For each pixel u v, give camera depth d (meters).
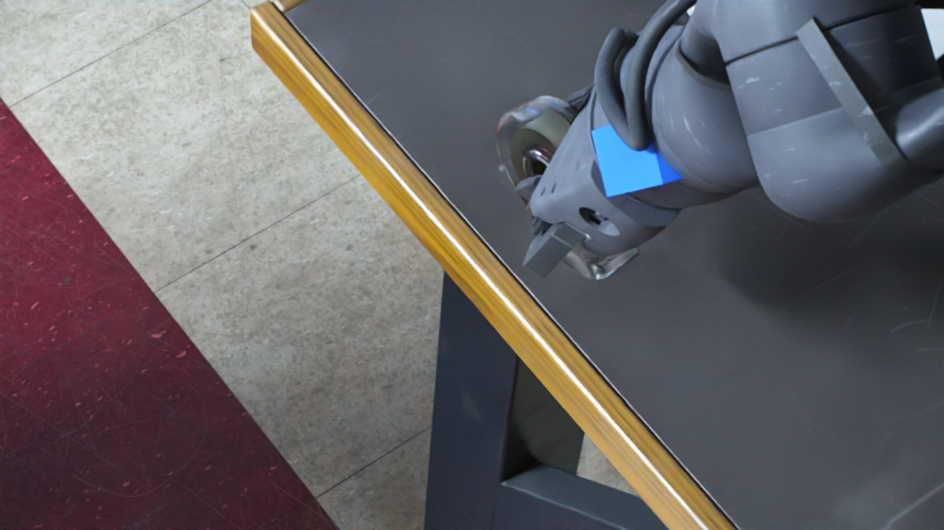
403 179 1.230
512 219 1.219
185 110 2.393
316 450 2.182
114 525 2.133
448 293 1.518
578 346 1.178
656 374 1.170
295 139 2.377
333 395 2.215
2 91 2.400
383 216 2.328
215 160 2.360
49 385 2.212
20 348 2.233
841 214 0.734
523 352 1.206
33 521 2.133
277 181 2.348
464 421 1.630
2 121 2.379
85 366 2.224
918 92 0.716
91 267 2.286
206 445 2.181
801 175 0.725
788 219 1.224
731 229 1.219
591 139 0.911
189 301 2.267
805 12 0.710
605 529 1.503
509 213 1.221
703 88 0.796
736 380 1.169
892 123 0.708
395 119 1.252
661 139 0.834
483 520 1.714
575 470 1.724
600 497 1.537
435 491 1.780
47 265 2.285
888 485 1.139
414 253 2.305
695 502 1.131
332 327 2.256
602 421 1.162
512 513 1.650
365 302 2.272
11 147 2.361
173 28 2.451
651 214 0.922
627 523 1.481
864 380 1.172
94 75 2.414
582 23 1.292
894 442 1.153
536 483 1.607
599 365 1.172
